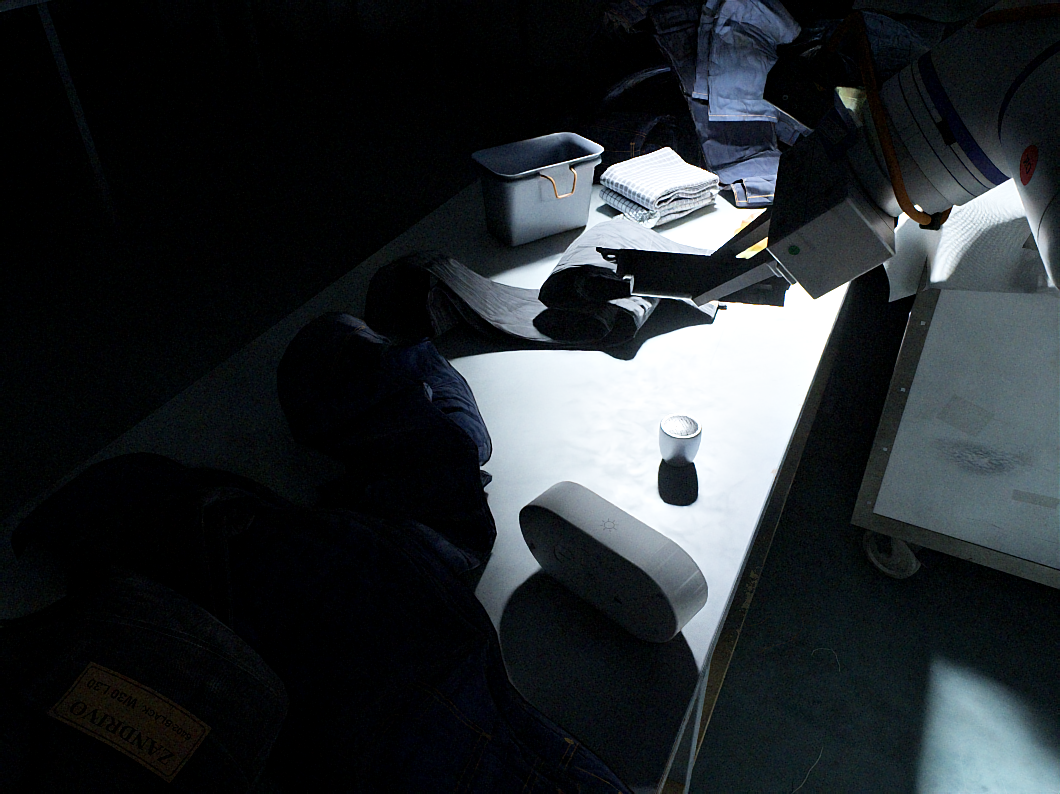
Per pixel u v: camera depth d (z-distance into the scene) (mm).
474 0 5101
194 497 687
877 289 2794
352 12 5534
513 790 601
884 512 1653
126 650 569
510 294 1255
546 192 1385
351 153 3995
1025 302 1313
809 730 1501
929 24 2629
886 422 1541
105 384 2457
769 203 1527
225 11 6004
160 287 2940
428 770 575
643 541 732
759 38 1632
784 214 587
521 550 852
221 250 3169
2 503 2048
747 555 852
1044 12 455
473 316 1183
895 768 1439
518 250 1410
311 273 2996
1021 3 484
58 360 2570
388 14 5421
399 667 661
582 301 1187
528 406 1052
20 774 519
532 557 844
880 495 1637
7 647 566
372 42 5590
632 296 1167
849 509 1953
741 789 1416
